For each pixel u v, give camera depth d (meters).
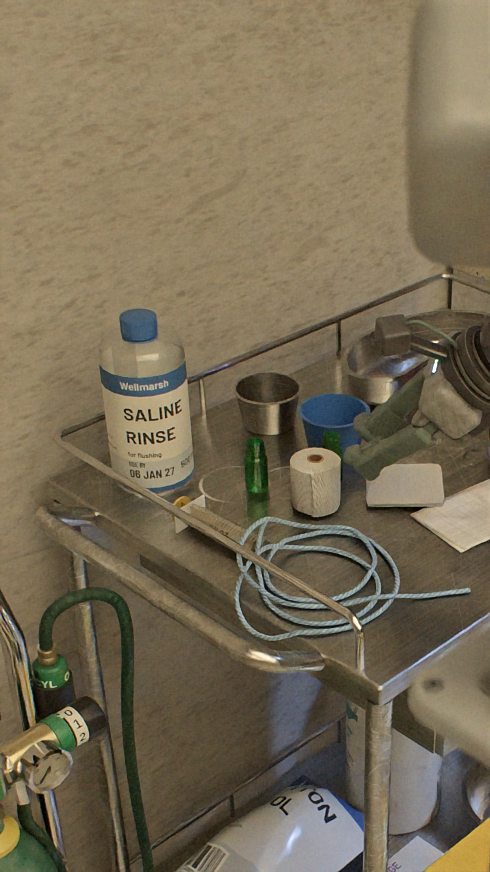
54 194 1.151
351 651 1.029
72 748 1.098
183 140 1.232
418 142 0.266
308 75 1.315
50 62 1.093
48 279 1.184
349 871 1.625
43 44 1.081
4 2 1.039
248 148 1.297
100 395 1.289
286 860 1.535
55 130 1.124
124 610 1.159
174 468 1.194
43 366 1.222
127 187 1.206
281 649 1.211
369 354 1.423
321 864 1.569
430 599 1.089
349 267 1.486
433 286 1.620
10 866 1.083
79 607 1.304
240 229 1.335
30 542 1.303
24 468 1.257
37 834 1.135
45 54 1.086
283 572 1.030
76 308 1.222
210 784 1.717
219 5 1.197
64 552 1.266
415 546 1.152
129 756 1.277
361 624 0.992
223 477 1.236
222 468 1.249
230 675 1.648
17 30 1.058
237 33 1.226
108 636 1.447
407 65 1.416
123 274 1.246
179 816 1.696
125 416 1.153
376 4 1.344
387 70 1.397
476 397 1.038
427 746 1.117
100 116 1.152
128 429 1.160
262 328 1.422
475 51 0.260
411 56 0.268
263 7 1.236
